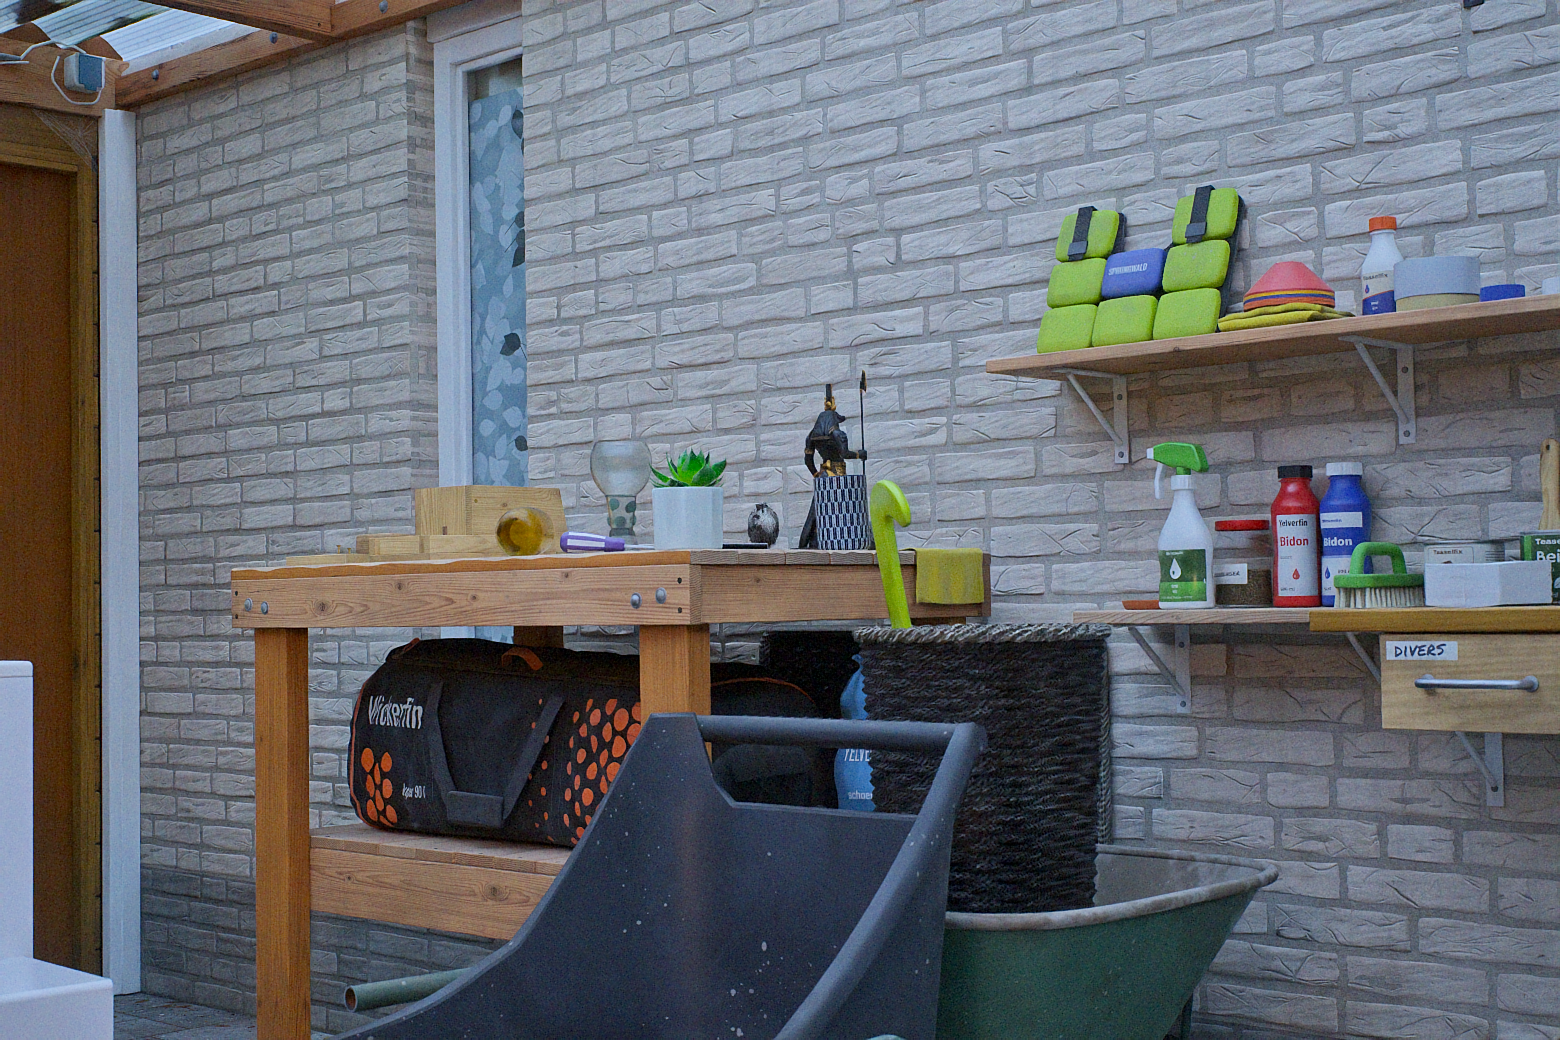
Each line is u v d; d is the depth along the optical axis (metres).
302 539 4.746
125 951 5.163
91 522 5.186
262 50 4.801
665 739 2.599
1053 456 3.305
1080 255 3.196
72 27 5.066
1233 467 3.083
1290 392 3.020
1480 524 2.821
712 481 2.903
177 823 5.091
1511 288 2.646
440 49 4.536
